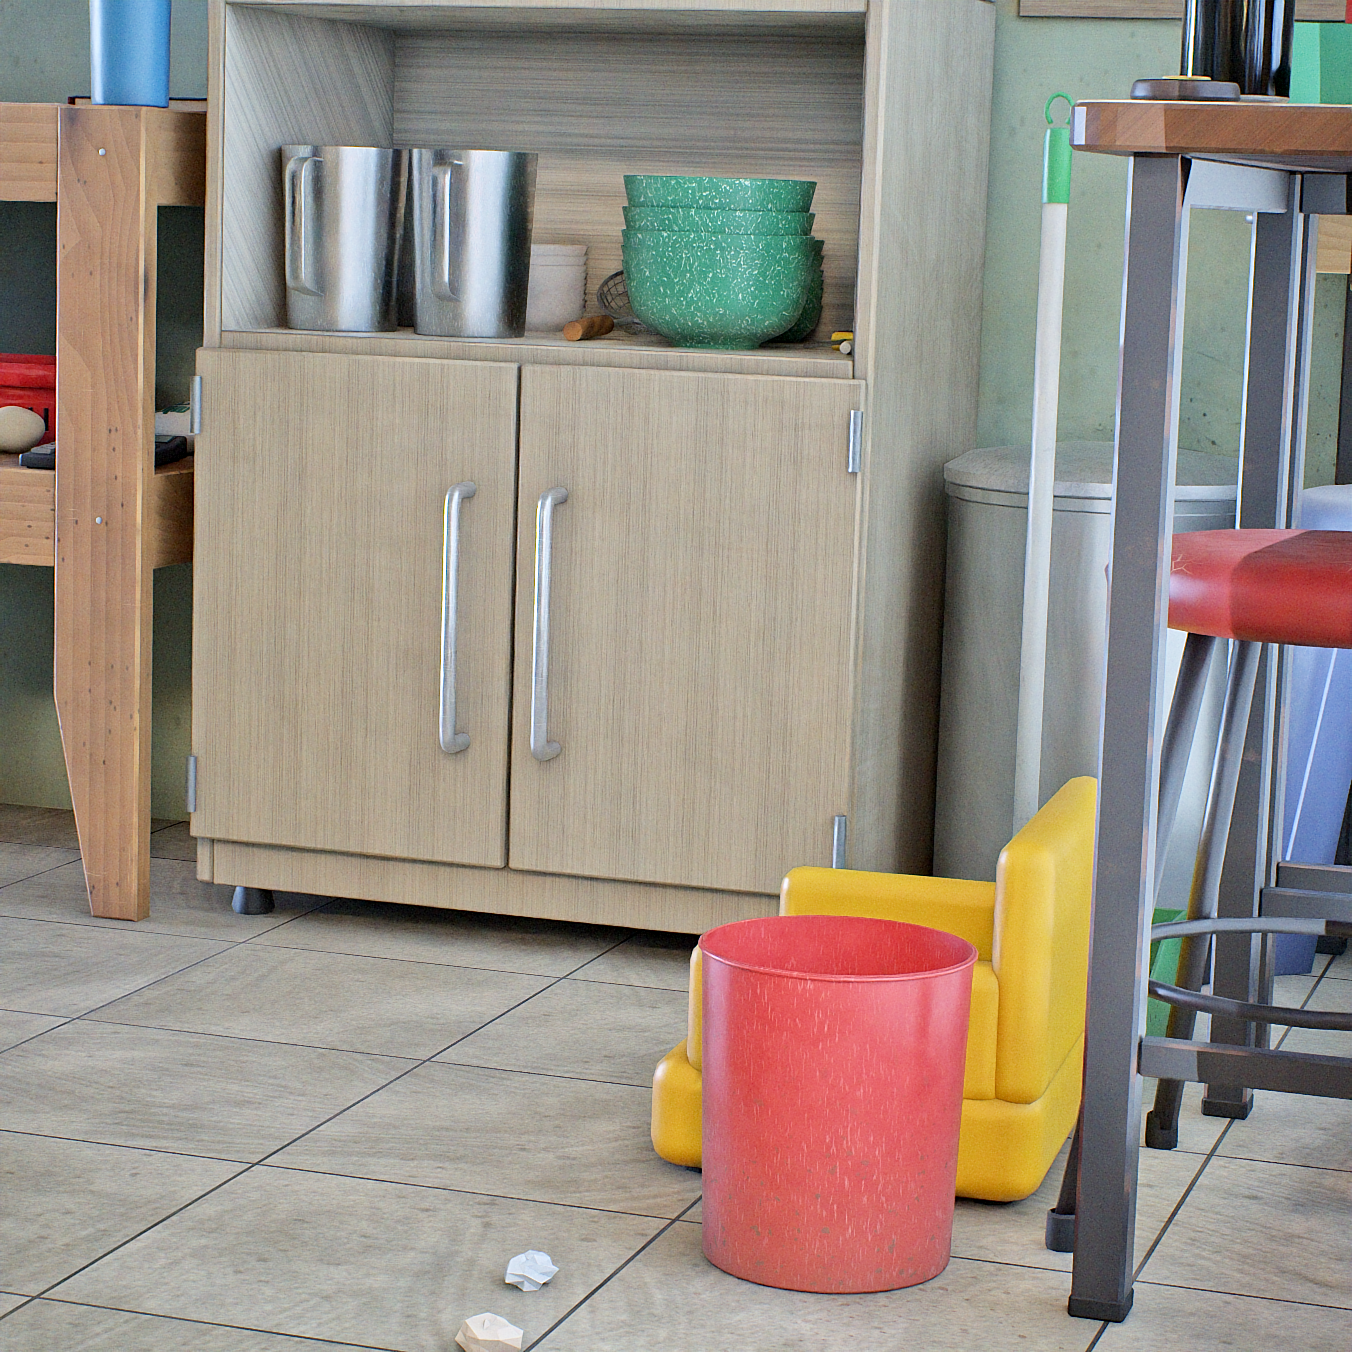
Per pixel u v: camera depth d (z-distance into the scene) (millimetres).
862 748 2798
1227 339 3042
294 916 3006
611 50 3170
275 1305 1954
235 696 2939
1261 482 2368
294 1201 2157
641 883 2858
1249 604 2001
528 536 2833
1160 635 1921
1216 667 2817
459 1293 1986
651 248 2828
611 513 2806
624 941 2949
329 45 3093
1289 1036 2683
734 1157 2019
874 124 2712
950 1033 2013
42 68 3391
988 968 2167
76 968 2779
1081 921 2286
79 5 3369
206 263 2918
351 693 2903
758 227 2813
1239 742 2250
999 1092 2168
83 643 2942
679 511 2787
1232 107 1832
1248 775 2396
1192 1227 2165
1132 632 1918
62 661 2951
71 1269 2007
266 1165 2234
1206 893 2284
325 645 2905
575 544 2820
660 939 2962
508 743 2868
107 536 2922
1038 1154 2177
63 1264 2015
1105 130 1855
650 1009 2703
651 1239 2102
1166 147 1846
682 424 2777
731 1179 2024
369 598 2887
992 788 2845
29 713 3486
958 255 2995
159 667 3431
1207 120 1836
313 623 2907
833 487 2742
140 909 2967
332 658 2905
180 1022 2610
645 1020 2666
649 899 2857
